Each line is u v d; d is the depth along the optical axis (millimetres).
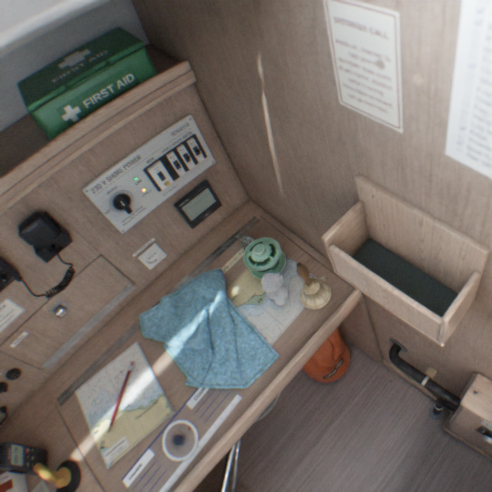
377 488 1194
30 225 507
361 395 1439
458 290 591
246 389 713
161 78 655
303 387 1438
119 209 690
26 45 547
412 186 490
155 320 783
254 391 713
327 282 911
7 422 536
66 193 581
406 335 1011
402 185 504
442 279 599
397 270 620
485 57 300
